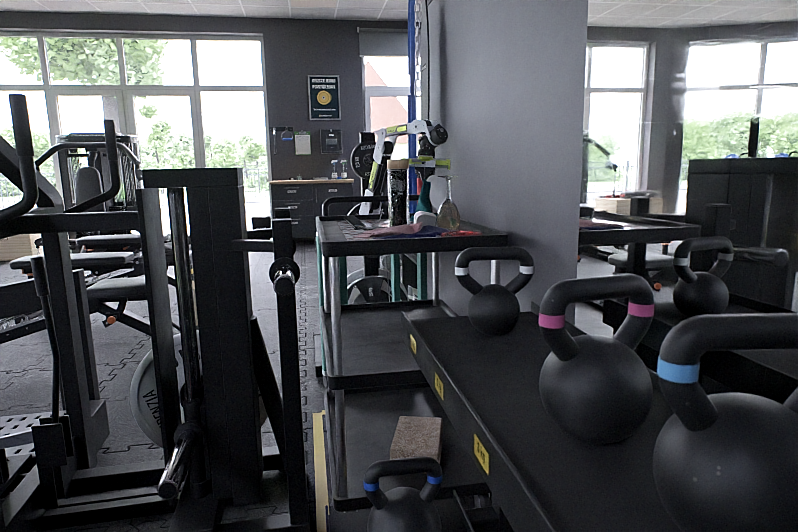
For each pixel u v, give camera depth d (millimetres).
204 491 1582
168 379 1560
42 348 3268
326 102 7545
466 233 1472
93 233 6689
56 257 1696
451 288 2216
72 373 1766
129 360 3030
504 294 991
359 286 2895
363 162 2772
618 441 621
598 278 604
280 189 7215
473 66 1797
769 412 413
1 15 6706
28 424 1962
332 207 7375
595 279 602
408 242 1366
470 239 1393
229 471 1560
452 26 2016
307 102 7508
